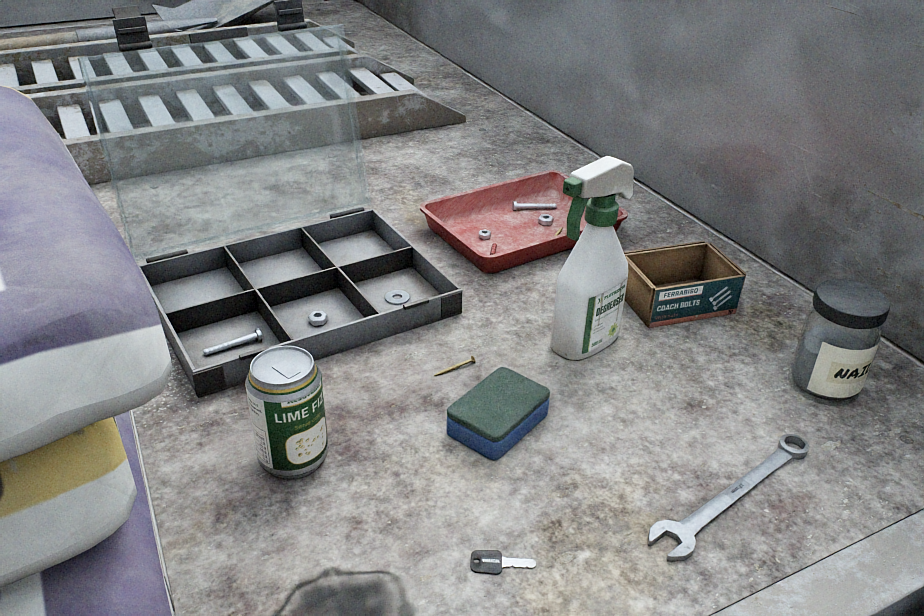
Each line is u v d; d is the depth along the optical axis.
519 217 1.199
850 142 0.948
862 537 0.723
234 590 0.661
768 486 0.771
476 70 1.709
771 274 1.092
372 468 0.777
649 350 0.944
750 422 0.845
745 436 0.828
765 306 1.027
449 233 1.095
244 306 0.969
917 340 0.932
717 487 0.768
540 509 0.740
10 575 0.486
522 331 0.969
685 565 0.693
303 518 0.724
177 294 1.006
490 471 0.778
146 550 0.583
